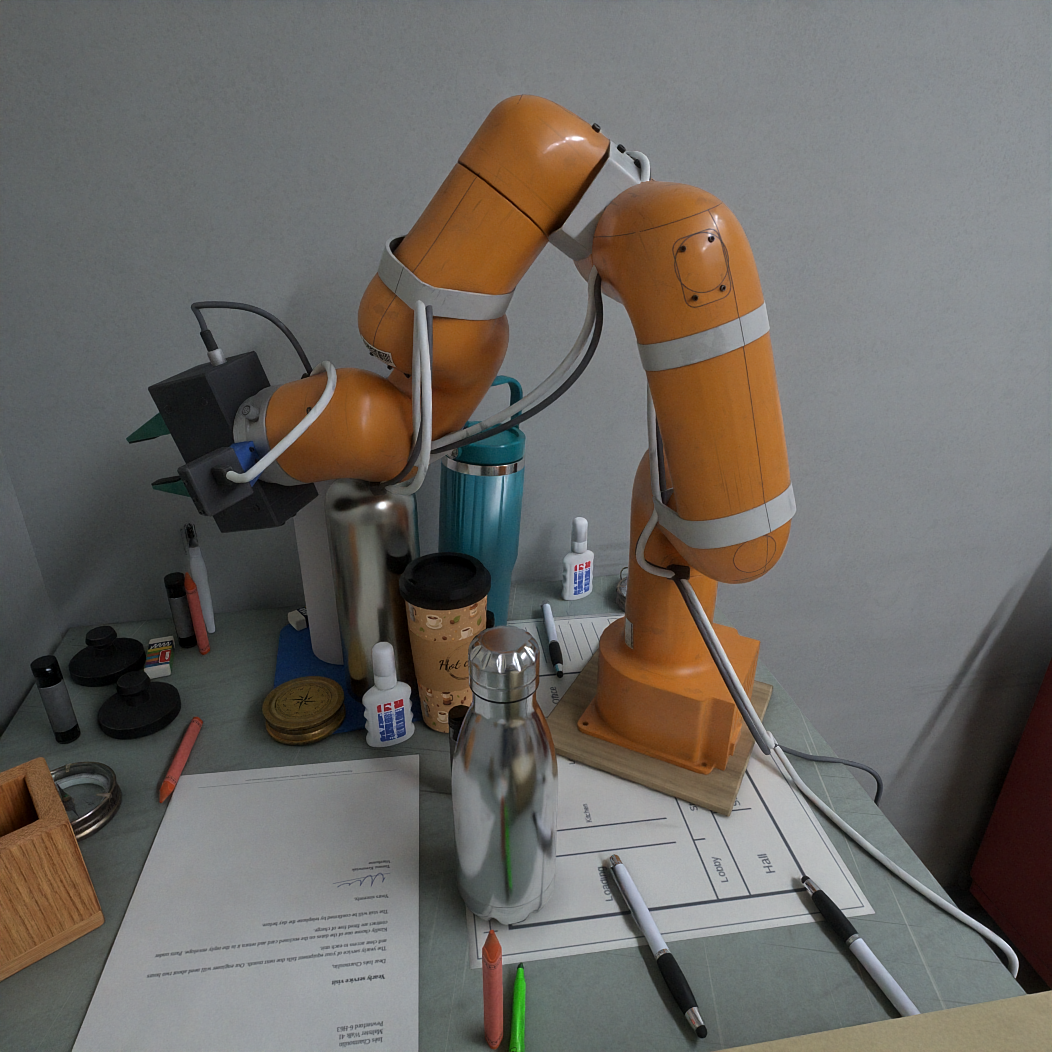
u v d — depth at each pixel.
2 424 0.779
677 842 0.599
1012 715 1.306
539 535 0.963
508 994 0.488
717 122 0.791
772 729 0.720
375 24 0.695
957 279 0.925
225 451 0.501
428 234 0.481
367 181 0.749
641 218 0.422
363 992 0.486
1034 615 1.209
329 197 0.749
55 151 0.688
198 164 0.715
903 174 0.855
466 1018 0.474
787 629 1.116
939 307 0.937
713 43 0.758
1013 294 0.950
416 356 0.490
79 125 0.683
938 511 1.077
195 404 0.551
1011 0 0.797
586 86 0.752
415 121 0.735
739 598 1.073
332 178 0.742
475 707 0.471
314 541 0.736
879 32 0.785
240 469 0.509
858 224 0.870
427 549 0.940
